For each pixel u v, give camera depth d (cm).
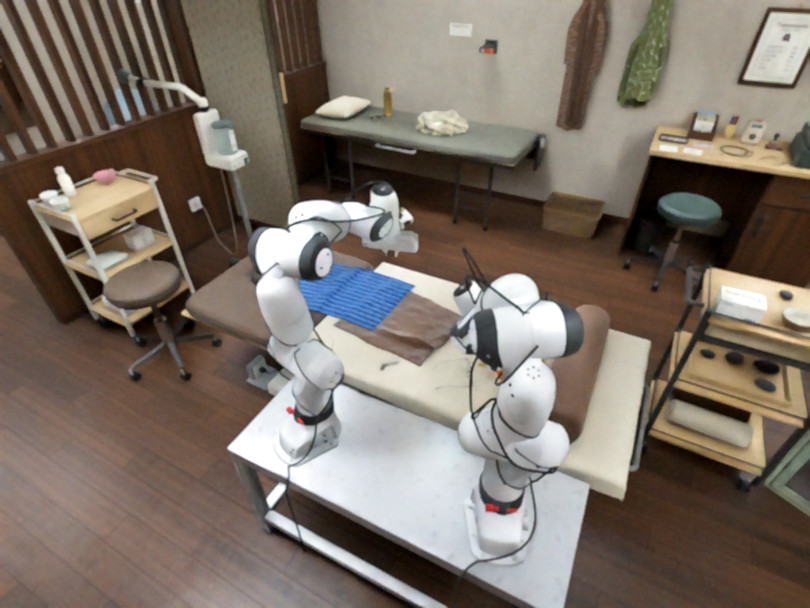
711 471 200.1
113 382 243.8
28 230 247.7
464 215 385.0
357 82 412.2
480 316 87.5
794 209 268.9
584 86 321.1
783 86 277.6
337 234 121.4
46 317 286.4
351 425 153.4
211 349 262.6
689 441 190.3
